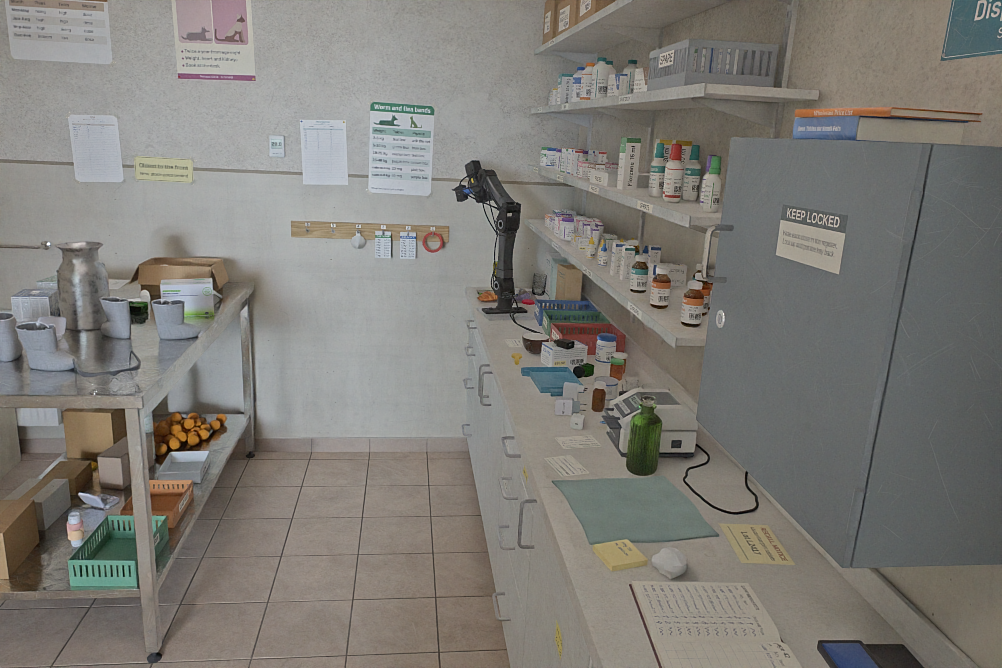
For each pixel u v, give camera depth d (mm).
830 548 967
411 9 3423
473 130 3595
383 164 3587
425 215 3674
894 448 902
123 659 2367
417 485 3618
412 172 3613
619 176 2232
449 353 3874
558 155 3168
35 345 2239
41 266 3527
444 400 3939
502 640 2545
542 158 3522
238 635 2503
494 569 2653
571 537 1483
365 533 3167
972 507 939
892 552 942
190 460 3193
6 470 3517
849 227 938
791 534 1538
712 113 2063
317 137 3520
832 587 1360
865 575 1324
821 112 1128
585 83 2743
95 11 3274
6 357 2326
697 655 1141
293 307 3717
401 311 3786
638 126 2721
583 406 2203
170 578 2792
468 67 3517
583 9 2654
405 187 3627
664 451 1862
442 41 3474
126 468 2945
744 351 1220
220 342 3720
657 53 1823
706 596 1292
